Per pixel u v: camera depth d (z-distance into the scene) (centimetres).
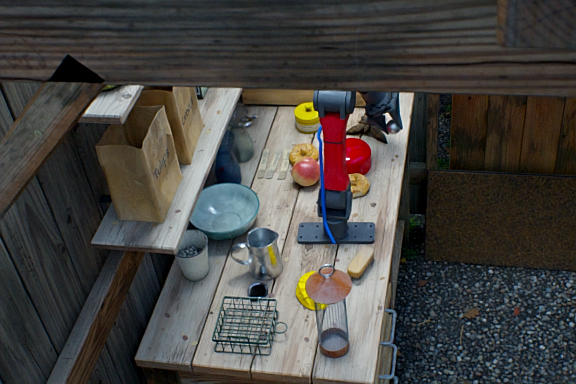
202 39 54.9
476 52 51.5
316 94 188.7
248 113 253.7
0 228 137.1
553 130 301.8
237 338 188.0
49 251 153.8
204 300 197.8
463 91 53.7
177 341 189.2
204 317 193.8
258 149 239.7
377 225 210.8
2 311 139.1
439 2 49.6
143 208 163.0
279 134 244.0
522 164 315.4
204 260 199.0
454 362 280.3
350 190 204.6
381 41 52.3
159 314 196.0
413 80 53.8
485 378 273.3
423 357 282.6
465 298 299.9
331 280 167.1
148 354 187.3
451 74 53.0
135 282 195.9
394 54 52.8
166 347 188.2
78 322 165.6
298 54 54.2
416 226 330.9
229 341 182.3
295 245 208.5
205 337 189.2
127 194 161.2
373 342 183.1
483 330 288.5
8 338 141.5
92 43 57.0
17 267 143.4
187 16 53.9
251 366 183.1
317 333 186.6
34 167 66.8
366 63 53.7
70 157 159.9
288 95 250.9
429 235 310.5
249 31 53.7
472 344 284.5
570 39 36.4
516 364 276.2
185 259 195.7
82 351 161.6
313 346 184.0
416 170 305.4
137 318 199.2
